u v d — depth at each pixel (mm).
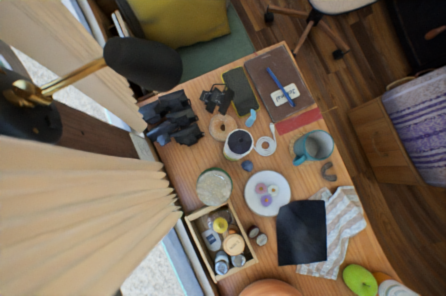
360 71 1476
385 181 1308
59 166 175
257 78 698
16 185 119
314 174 701
